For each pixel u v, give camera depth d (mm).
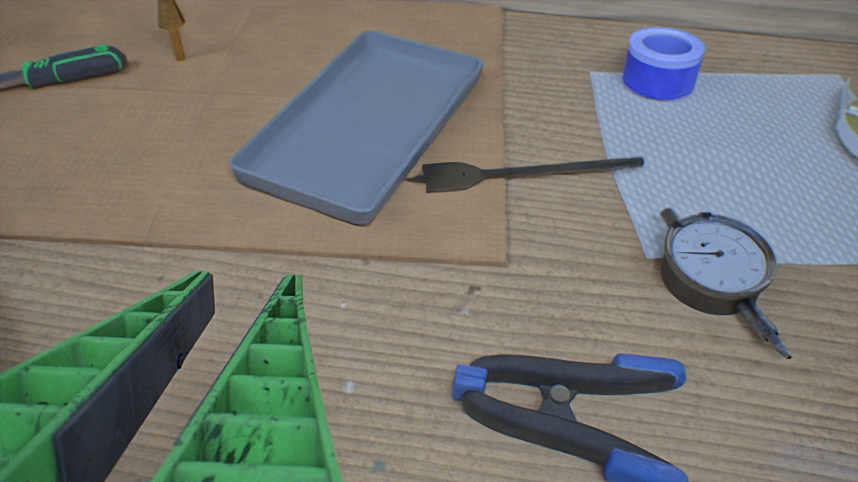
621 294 408
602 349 382
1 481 106
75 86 537
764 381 368
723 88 549
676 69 516
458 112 518
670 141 499
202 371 370
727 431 349
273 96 530
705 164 481
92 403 132
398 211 447
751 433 348
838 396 363
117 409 142
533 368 355
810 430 349
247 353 153
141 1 627
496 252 424
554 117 523
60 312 395
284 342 169
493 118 514
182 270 418
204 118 511
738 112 527
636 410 356
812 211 455
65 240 430
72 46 576
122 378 144
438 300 404
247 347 154
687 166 481
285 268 419
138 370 152
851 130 487
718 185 471
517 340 385
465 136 499
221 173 470
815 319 396
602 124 516
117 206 448
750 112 527
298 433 125
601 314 398
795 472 334
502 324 392
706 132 508
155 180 465
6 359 374
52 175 468
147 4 623
